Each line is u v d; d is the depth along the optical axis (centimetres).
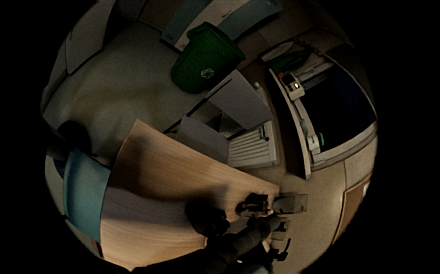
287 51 99.7
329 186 24.4
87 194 15.2
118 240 5.3
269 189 40.3
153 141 17.0
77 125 36.4
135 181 12.7
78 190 12.3
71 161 14.0
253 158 68.8
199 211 15.8
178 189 16.8
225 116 126.3
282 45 94.1
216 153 65.2
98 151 49.5
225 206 21.7
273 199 41.2
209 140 65.0
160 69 112.4
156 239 9.8
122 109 72.1
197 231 13.9
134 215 10.0
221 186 23.2
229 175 26.2
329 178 26.8
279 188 51.0
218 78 182.5
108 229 5.5
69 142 25.0
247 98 46.2
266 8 54.0
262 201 22.9
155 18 108.1
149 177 14.4
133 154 13.9
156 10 91.7
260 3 50.2
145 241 8.4
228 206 22.3
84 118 44.6
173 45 128.9
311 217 23.2
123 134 68.1
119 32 74.8
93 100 52.6
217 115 154.2
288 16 62.8
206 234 10.8
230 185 25.2
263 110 50.6
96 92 55.3
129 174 12.4
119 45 75.9
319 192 28.5
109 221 6.5
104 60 61.3
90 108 49.9
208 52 79.5
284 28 88.2
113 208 8.3
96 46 41.7
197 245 13.1
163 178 15.9
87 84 47.4
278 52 107.5
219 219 13.0
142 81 92.0
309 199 31.7
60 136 15.2
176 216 14.3
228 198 23.2
